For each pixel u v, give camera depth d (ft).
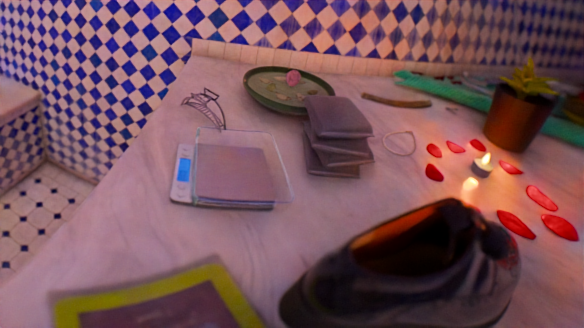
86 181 3.369
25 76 3.688
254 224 0.580
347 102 0.861
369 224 0.372
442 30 1.104
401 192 0.412
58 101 3.392
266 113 1.299
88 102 3.121
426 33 1.223
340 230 0.417
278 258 0.413
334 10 1.733
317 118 0.807
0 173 2.837
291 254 0.410
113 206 0.720
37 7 3.356
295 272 0.337
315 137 0.767
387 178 0.528
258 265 0.411
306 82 1.453
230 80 1.801
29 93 3.474
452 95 0.729
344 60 1.705
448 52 1.048
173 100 1.527
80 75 3.125
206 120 1.285
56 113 3.456
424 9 1.233
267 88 1.396
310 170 0.731
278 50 2.012
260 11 2.064
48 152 3.714
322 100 0.931
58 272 0.433
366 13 1.578
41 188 3.108
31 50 3.527
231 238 0.542
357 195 0.532
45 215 2.605
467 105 0.570
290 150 0.938
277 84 1.449
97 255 0.511
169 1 2.469
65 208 2.782
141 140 1.124
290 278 0.323
